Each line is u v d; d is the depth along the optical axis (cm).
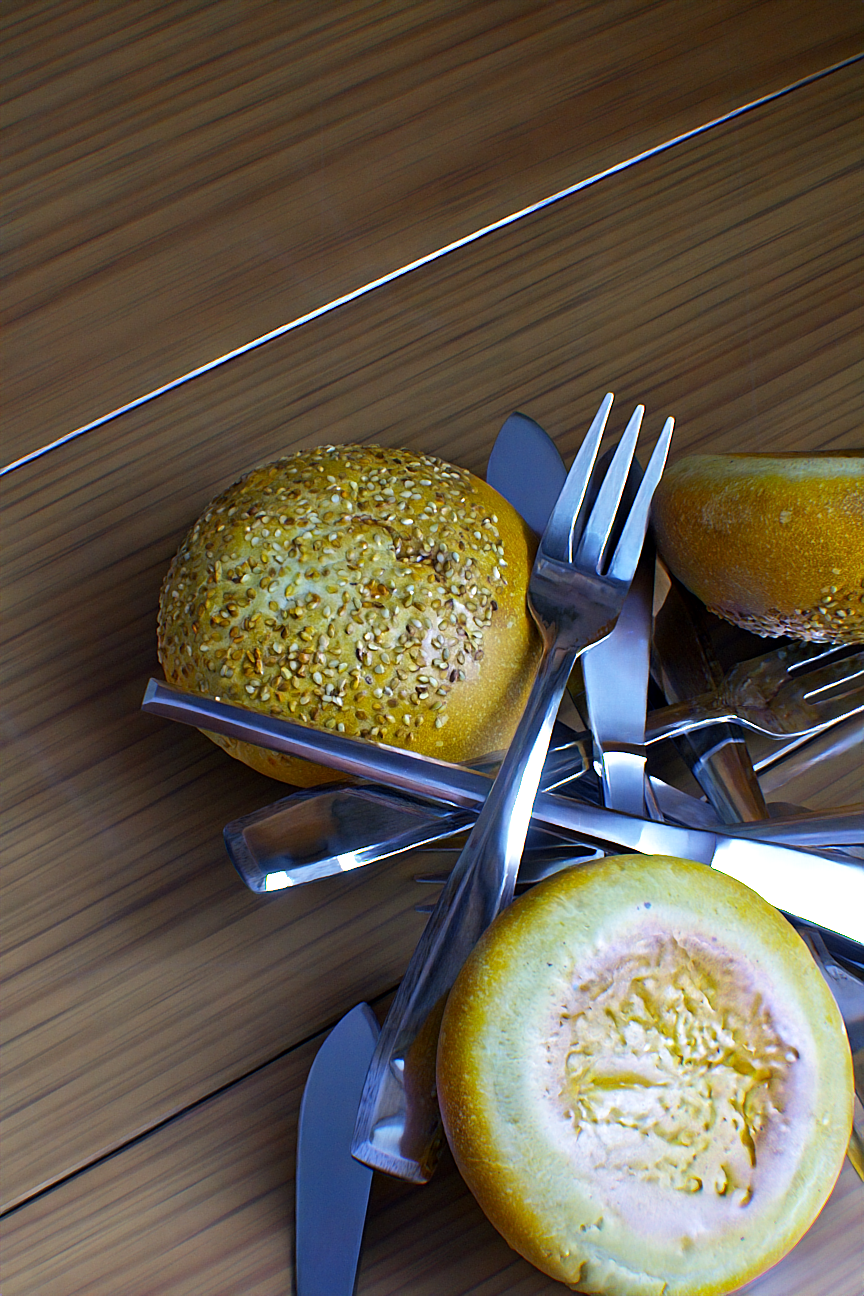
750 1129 39.3
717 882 40.1
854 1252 42.4
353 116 55.6
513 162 55.0
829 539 42.8
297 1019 44.5
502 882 42.4
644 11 57.6
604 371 52.0
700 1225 38.6
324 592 43.6
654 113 55.8
